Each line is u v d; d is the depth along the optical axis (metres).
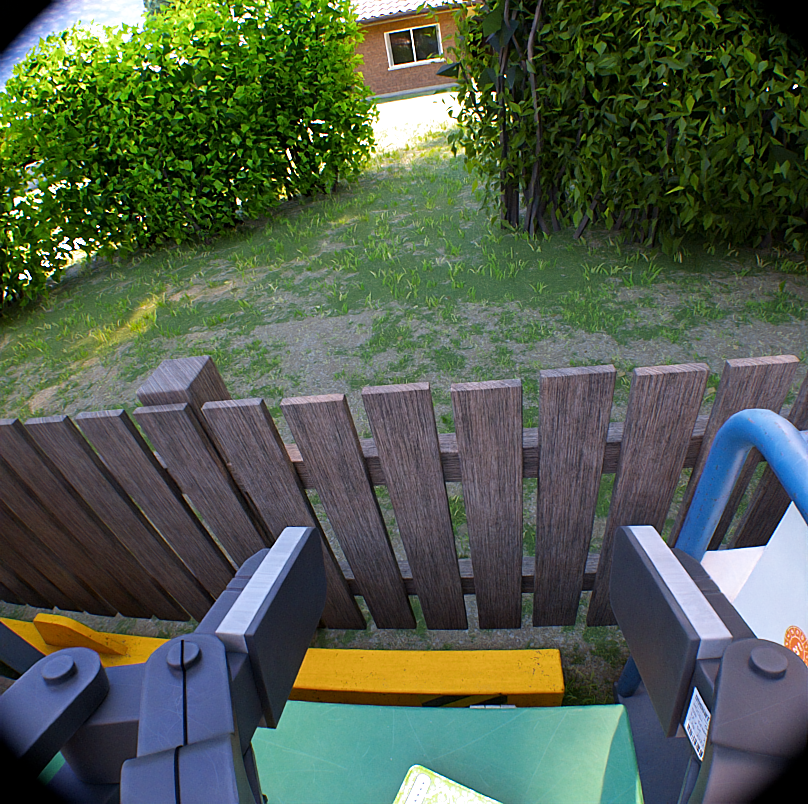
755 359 0.531
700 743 0.060
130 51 2.855
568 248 2.595
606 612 0.907
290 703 0.496
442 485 0.697
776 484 0.647
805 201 1.708
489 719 0.454
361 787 0.420
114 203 4.006
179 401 0.657
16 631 0.988
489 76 2.474
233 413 0.634
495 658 0.820
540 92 2.178
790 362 0.518
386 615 0.980
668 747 0.695
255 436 0.659
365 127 4.360
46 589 1.093
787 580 0.337
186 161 3.395
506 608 0.921
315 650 0.884
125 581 0.997
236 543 0.845
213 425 0.652
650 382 0.549
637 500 0.685
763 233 2.061
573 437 0.620
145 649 0.926
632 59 2.188
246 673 0.071
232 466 0.735
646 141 1.923
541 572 0.833
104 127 3.238
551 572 0.831
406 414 0.613
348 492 0.727
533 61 2.129
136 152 3.342
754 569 0.390
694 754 0.061
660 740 0.707
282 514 0.772
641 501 0.686
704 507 0.441
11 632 0.594
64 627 0.860
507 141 2.676
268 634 0.077
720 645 0.063
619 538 0.097
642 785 0.658
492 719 0.454
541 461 0.653
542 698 0.780
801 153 1.713
